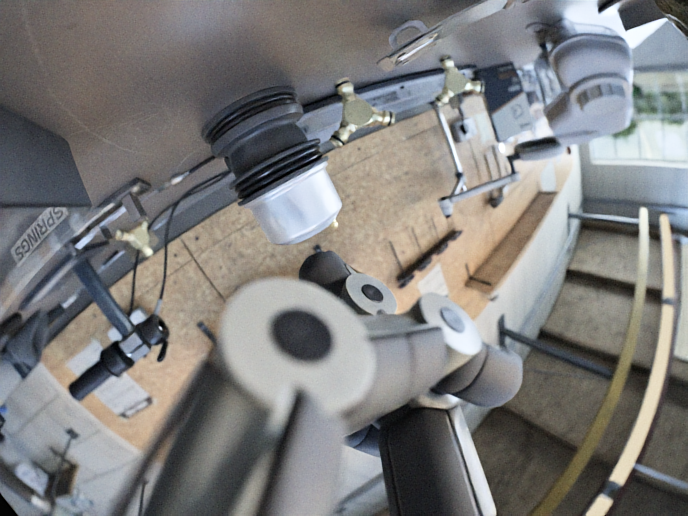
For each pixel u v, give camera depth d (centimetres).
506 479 127.5
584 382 150.2
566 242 232.1
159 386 54.0
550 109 28.7
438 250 95.8
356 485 114.2
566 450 112.8
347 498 110.3
